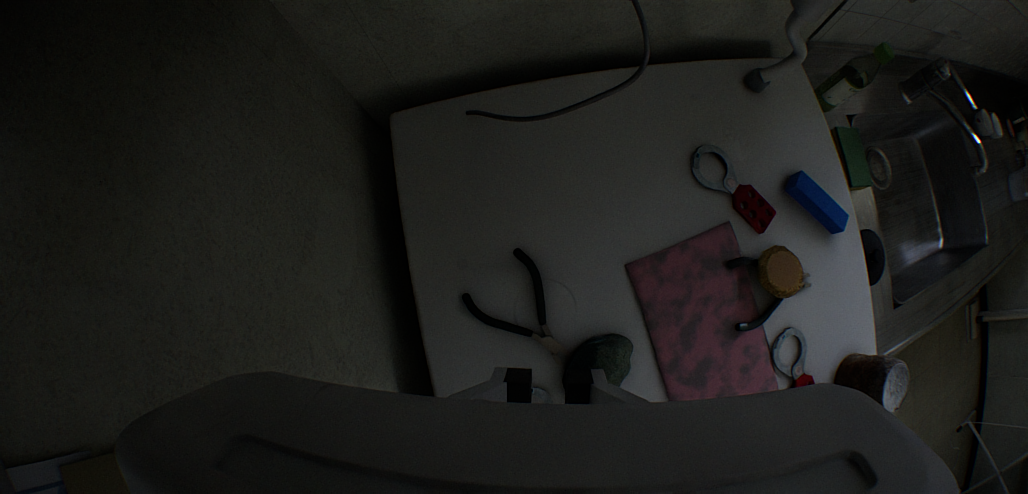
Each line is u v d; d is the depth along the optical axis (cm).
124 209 11.3
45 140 6.6
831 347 37.0
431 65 42.3
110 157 10.5
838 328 37.2
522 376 13.8
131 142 11.8
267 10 24.7
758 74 40.2
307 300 27.0
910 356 114.4
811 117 41.3
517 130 42.8
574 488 6.3
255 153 23.0
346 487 6.2
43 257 6.6
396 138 43.5
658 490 6.1
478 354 39.6
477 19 35.8
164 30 13.4
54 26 5.8
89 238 9.1
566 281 40.2
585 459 7.2
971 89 49.3
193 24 15.9
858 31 38.7
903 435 5.0
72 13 6.7
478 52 41.7
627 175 41.4
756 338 37.8
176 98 15.1
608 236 40.6
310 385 10.1
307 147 31.1
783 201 40.0
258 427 7.4
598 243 40.5
